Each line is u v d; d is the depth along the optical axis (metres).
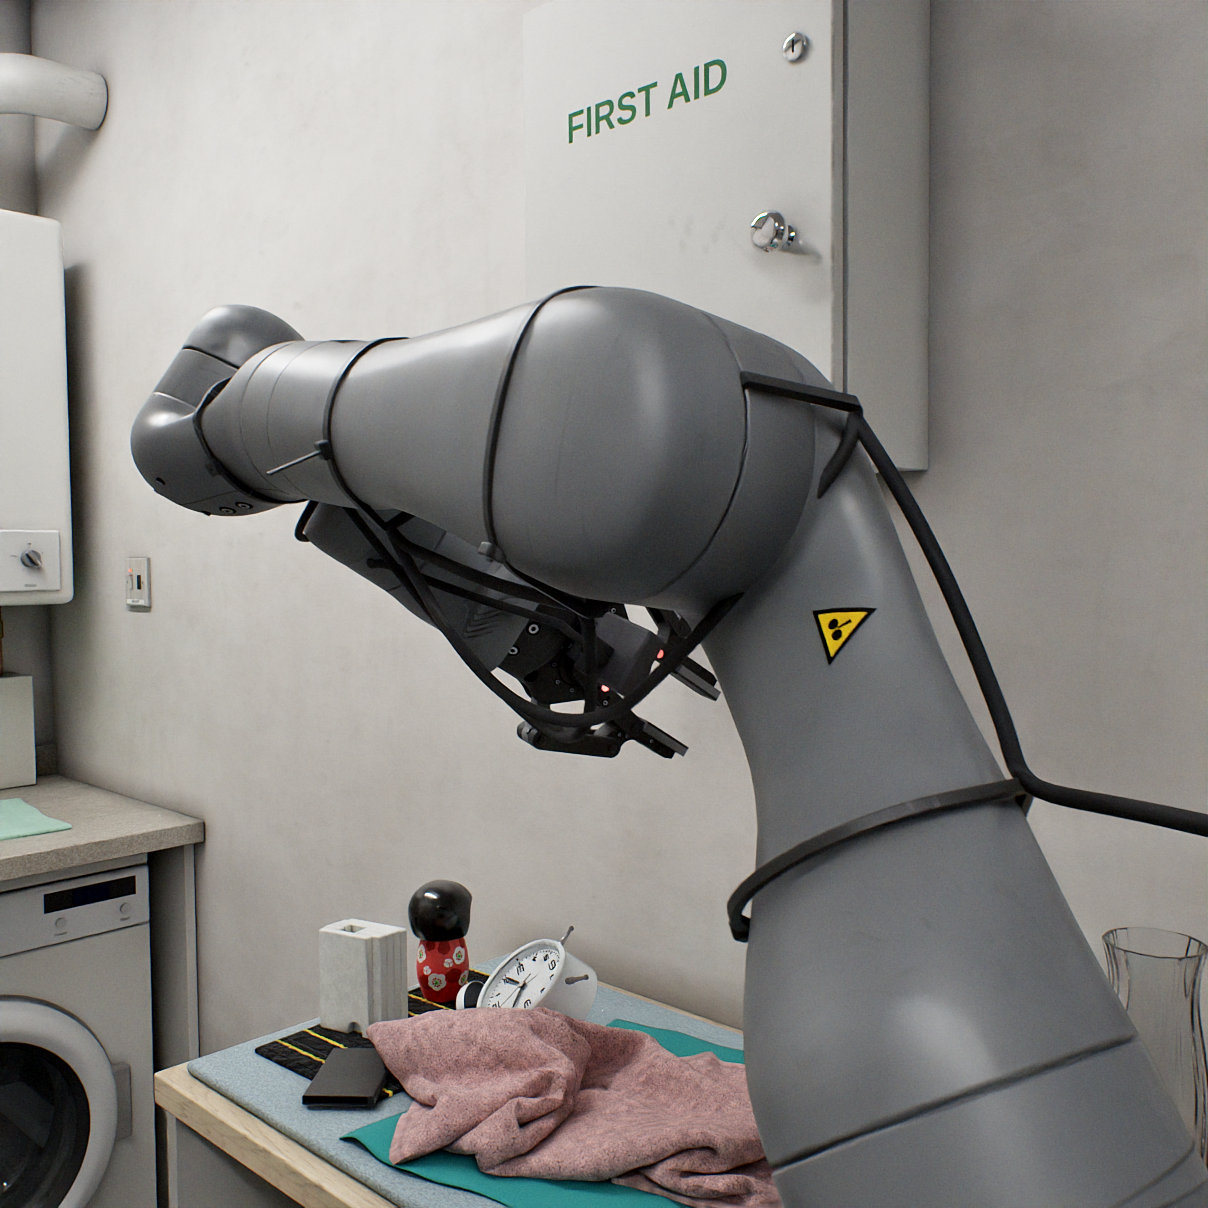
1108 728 0.942
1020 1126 0.237
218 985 1.989
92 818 2.018
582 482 0.313
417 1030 1.046
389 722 1.618
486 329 0.359
